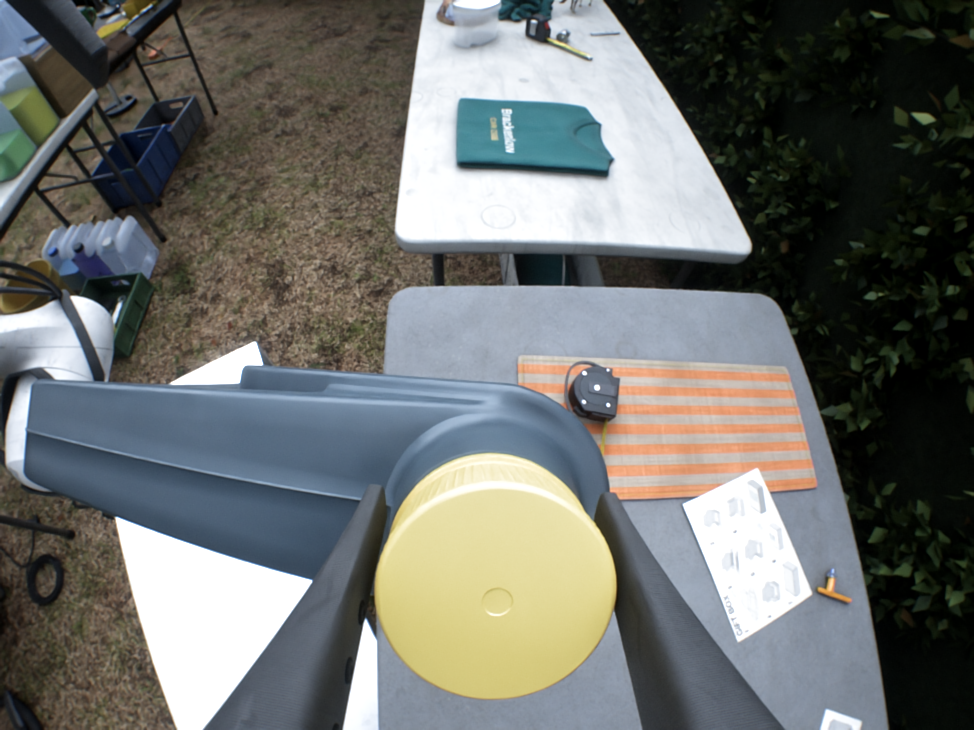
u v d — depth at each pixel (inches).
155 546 25.30
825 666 18.34
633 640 2.58
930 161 22.71
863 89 26.82
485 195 32.32
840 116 30.44
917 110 22.80
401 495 4.11
